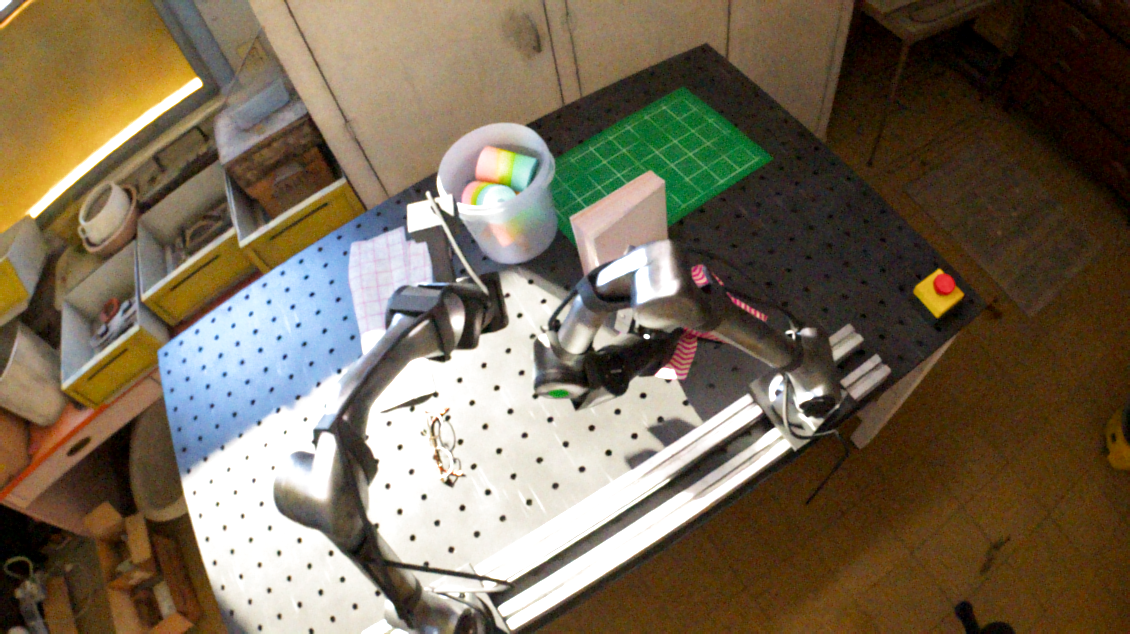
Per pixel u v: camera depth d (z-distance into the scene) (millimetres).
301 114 1304
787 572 1720
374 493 970
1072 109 2222
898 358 1096
